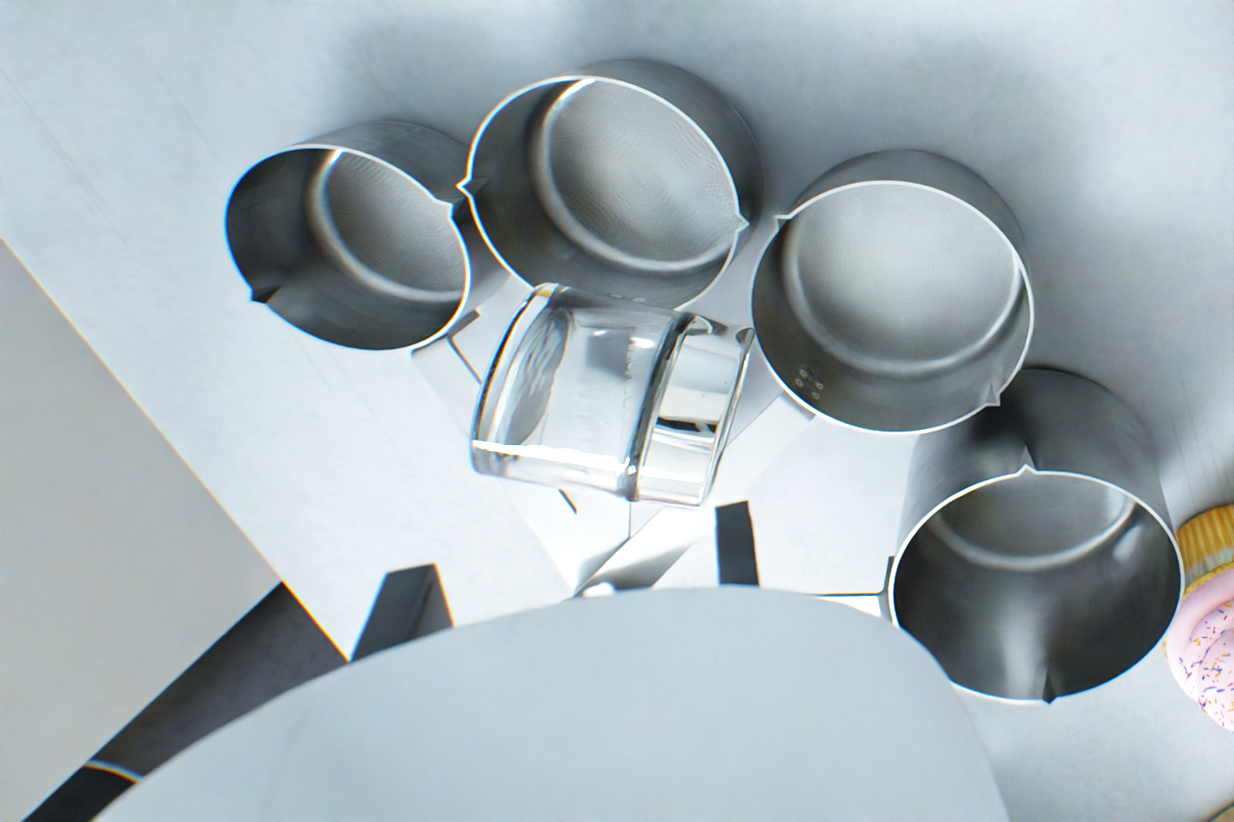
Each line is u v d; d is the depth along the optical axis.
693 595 0.075
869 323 0.252
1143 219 0.247
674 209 0.234
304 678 1.200
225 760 0.059
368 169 0.224
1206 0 0.225
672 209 0.234
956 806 0.067
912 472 0.247
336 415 0.250
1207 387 0.270
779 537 0.279
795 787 0.060
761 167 0.226
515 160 0.217
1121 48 0.228
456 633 0.069
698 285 0.226
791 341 0.237
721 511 0.103
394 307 0.233
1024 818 0.340
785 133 0.230
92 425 0.866
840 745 0.065
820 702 0.068
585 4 0.214
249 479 0.256
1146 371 0.266
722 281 0.244
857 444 0.268
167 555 0.900
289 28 0.210
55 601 0.801
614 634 0.068
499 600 0.280
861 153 0.233
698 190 0.233
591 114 0.223
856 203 0.238
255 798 0.055
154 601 0.878
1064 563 0.288
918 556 0.260
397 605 0.087
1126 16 0.225
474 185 0.202
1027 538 0.286
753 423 0.223
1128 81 0.232
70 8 0.205
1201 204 0.247
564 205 0.231
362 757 0.057
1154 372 0.267
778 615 0.075
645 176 0.230
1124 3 0.224
